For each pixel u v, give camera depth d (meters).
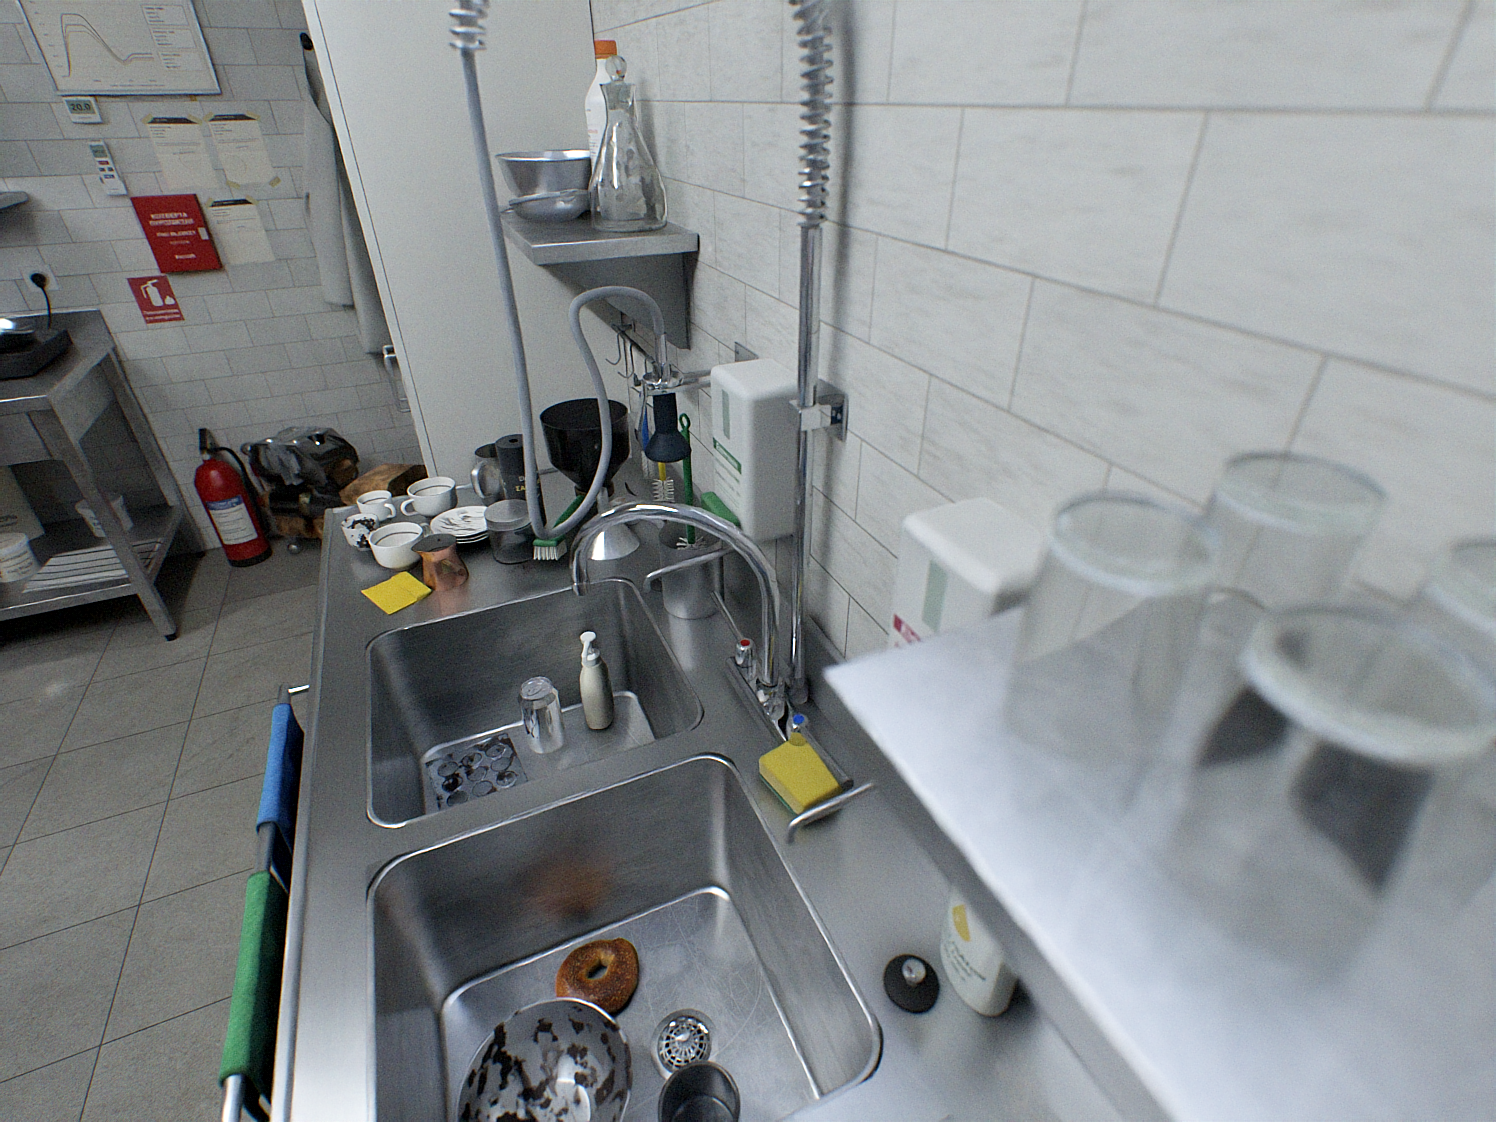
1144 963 0.207
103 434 2.747
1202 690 0.301
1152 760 0.270
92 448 2.754
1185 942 0.212
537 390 1.556
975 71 0.517
